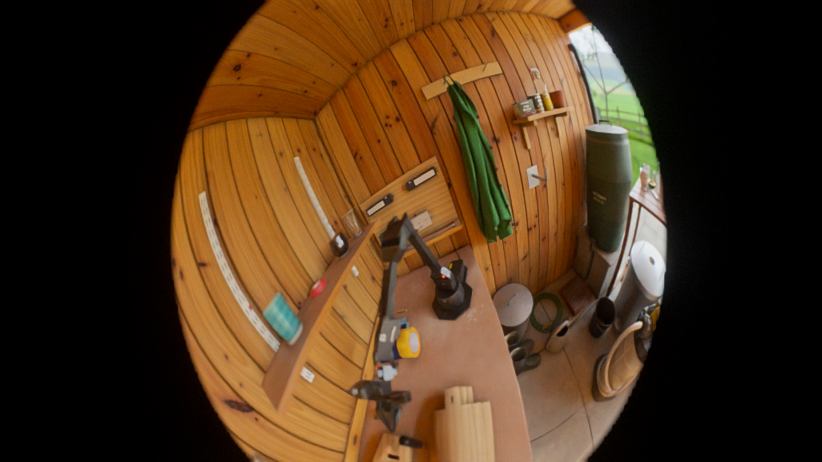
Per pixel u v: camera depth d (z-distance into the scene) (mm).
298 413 178
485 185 644
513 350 681
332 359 408
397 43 482
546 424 308
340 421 285
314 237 542
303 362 180
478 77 537
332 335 460
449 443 203
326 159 743
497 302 1006
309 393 254
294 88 333
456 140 725
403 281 1007
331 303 316
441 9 297
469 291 650
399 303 853
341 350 466
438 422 267
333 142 735
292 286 373
